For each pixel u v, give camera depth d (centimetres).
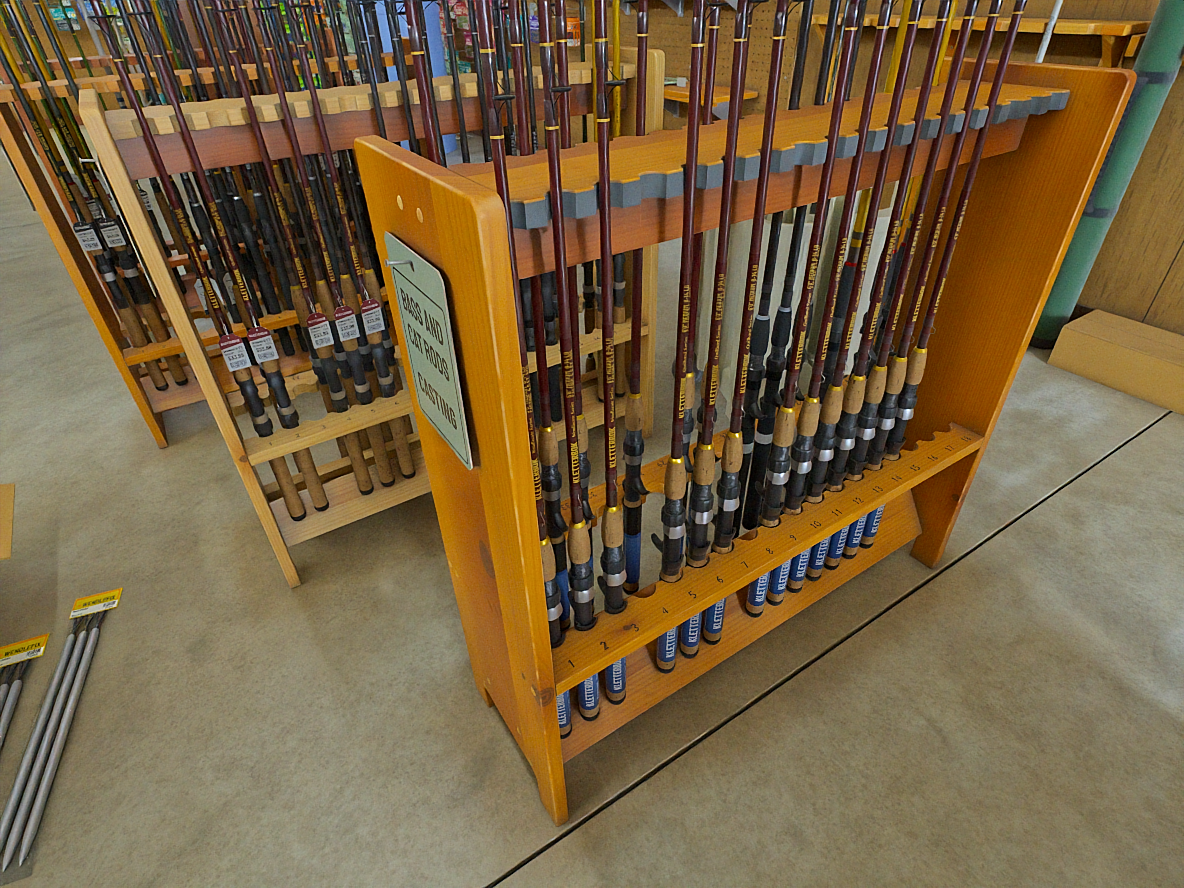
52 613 110.9
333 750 89.5
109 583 116.1
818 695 94.0
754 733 89.6
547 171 49.7
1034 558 114.2
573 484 59.3
